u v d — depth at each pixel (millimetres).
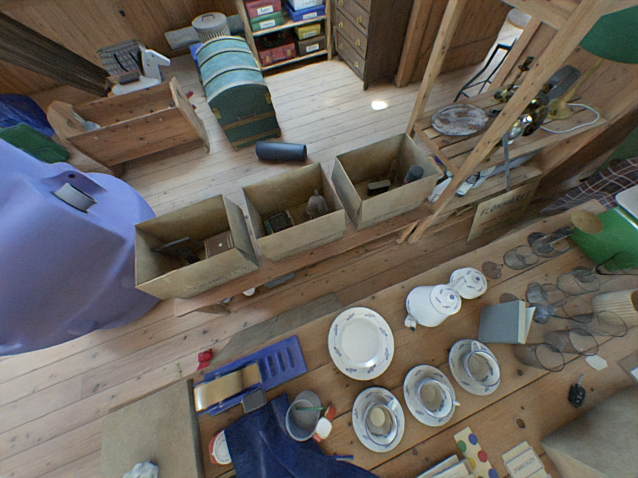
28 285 883
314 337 701
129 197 1246
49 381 1352
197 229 1129
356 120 2261
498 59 2613
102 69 2596
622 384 610
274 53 2529
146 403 616
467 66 2581
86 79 2255
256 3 2131
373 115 2282
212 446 572
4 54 1633
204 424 617
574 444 514
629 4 482
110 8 2460
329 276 1556
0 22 1581
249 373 601
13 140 1905
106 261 1056
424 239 1645
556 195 1473
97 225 985
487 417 594
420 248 1615
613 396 593
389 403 596
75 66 2166
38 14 2314
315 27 2494
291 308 1473
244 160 2092
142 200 1317
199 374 672
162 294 908
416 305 610
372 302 740
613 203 1163
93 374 1358
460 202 1309
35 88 2755
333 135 2181
